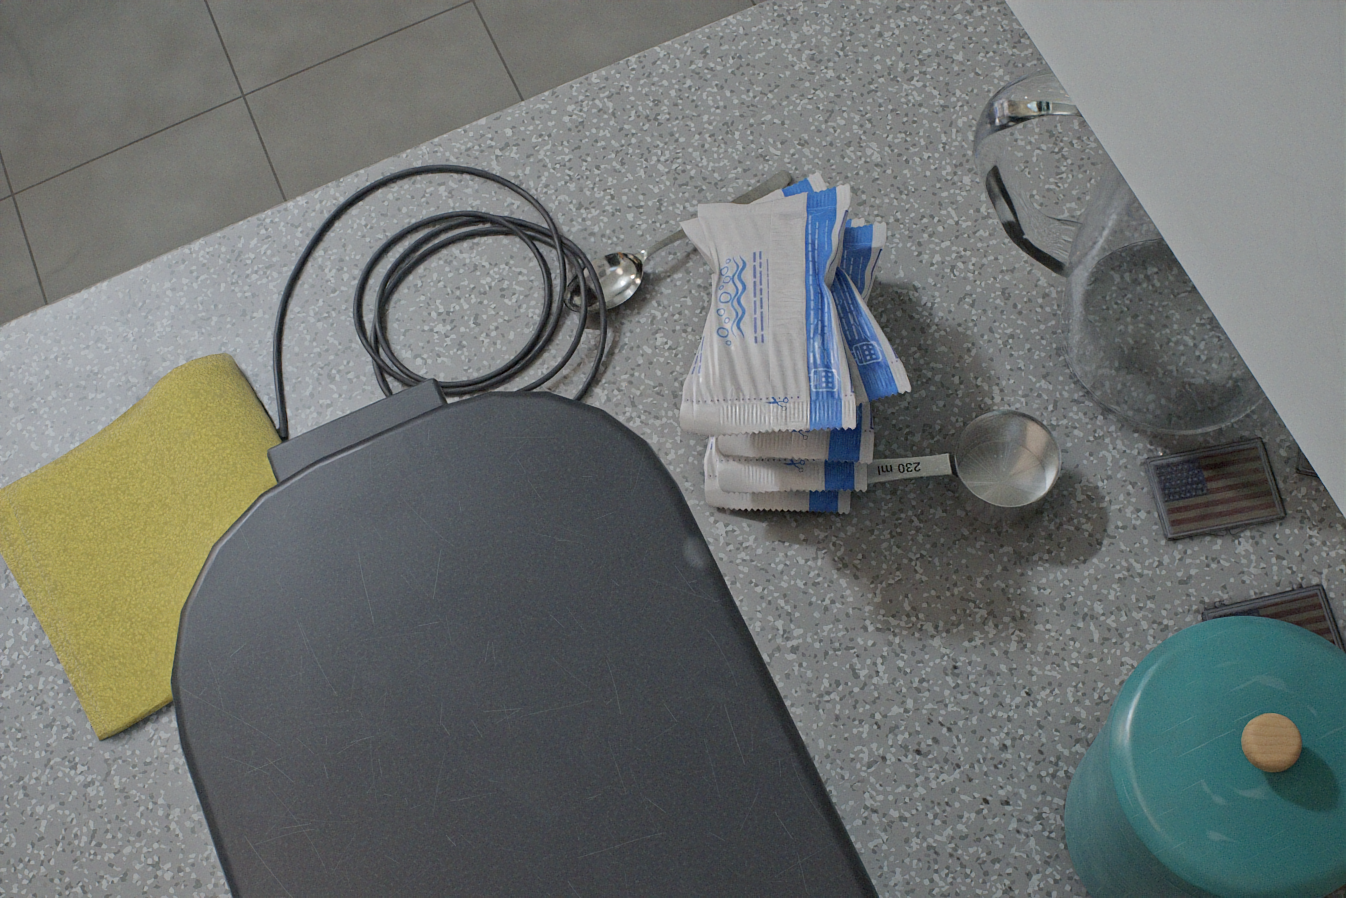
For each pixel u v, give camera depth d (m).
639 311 0.876
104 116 2.075
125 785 0.800
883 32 0.931
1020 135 0.898
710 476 0.826
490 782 0.492
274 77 2.075
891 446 0.835
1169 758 0.621
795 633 0.802
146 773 0.802
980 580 0.805
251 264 0.907
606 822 0.484
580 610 0.510
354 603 0.517
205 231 1.996
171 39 2.113
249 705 0.507
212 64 2.091
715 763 0.489
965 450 0.822
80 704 0.818
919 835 0.761
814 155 0.903
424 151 0.925
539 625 0.509
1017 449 0.827
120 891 0.780
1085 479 0.820
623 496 0.523
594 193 0.905
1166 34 0.246
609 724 0.496
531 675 0.503
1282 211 0.235
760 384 0.737
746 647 0.502
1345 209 0.219
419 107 2.038
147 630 0.822
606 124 0.922
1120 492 0.816
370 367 0.876
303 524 0.528
